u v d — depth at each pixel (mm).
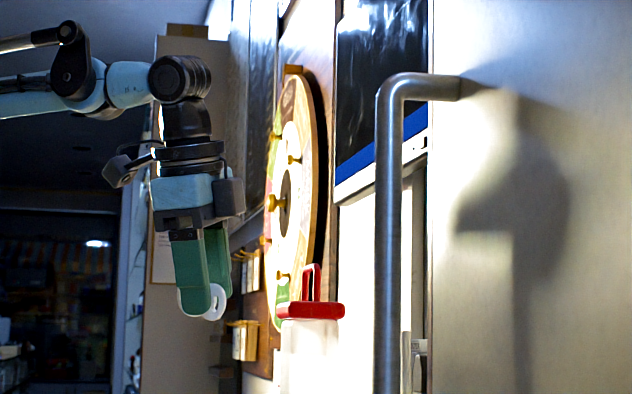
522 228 497
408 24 1120
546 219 465
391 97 612
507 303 514
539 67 482
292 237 1872
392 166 606
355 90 1354
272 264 2085
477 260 569
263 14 2584
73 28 915
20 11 4621
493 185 546
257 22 2690
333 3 1745
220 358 3159
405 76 617
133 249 6414
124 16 4660
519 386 491
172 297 3276
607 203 399
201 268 902
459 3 631
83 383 9436
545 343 459
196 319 3283
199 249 899
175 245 905
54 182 9855
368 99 1281
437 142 671
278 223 2038
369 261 1469
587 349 412
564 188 444
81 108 937
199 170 902
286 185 1968
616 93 395
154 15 4636
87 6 4529
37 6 4544
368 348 1449
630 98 382
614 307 388
